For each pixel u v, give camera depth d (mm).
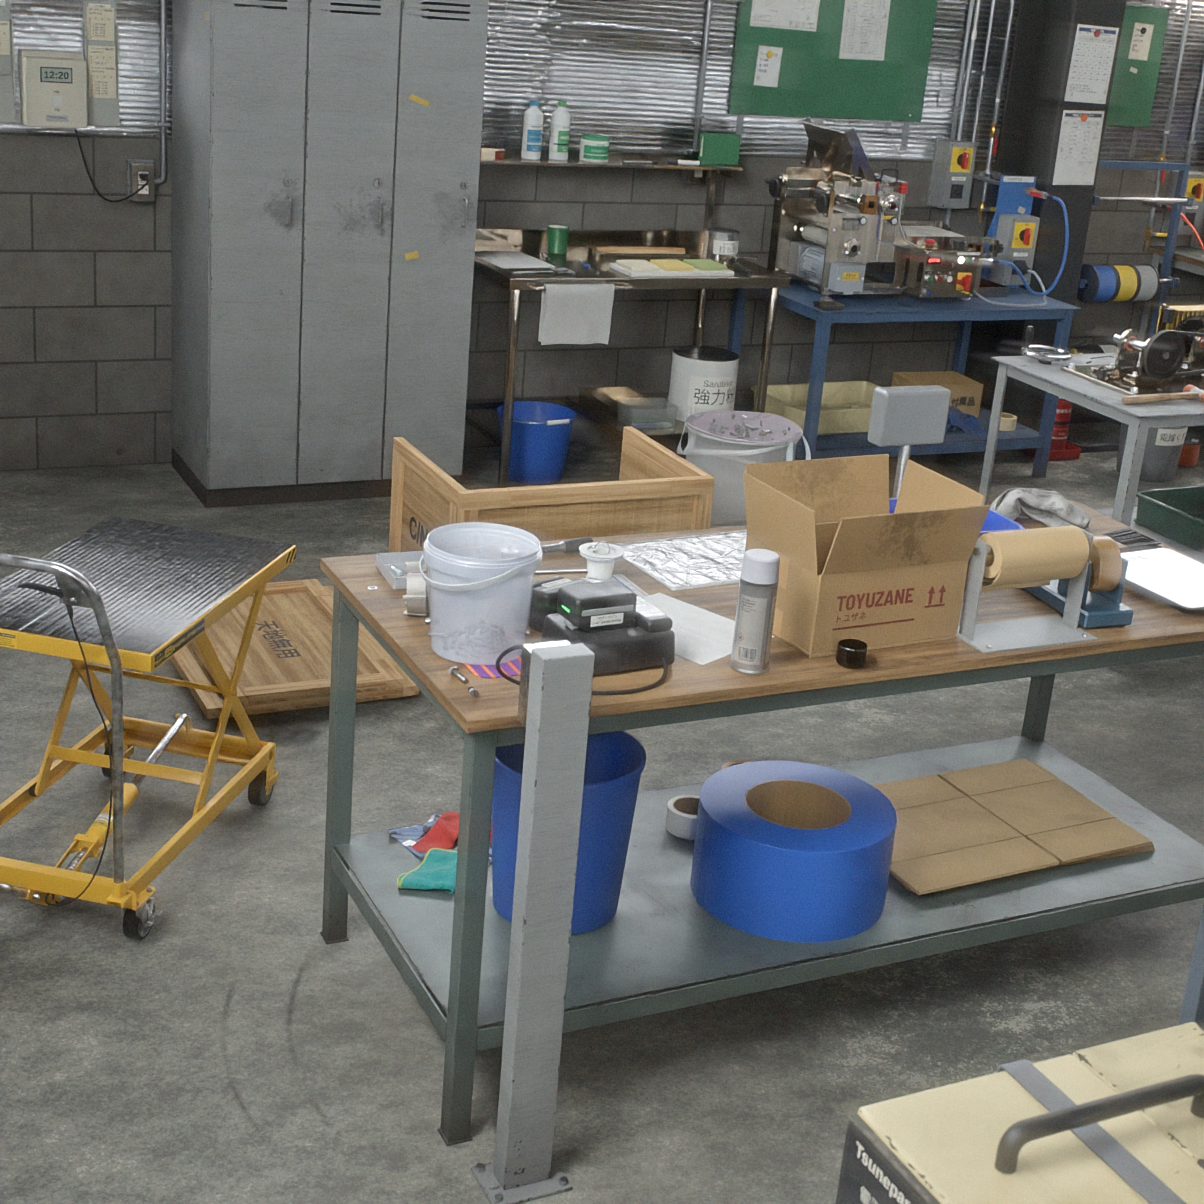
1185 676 5622
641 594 3493
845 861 3454
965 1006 3754
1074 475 7701
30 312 6320
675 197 7306
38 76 5952
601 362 7407
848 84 7469
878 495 3553
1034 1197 1846
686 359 6999
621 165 6865
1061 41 7695
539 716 2780
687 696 3064
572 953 3385
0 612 3621
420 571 3247
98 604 3301
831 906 3480
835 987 3777
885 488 3559
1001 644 3405
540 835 2856
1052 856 3884
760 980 3393
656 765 4692
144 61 6210
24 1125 3133
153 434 6664
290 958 3695
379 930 3440
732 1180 3165
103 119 6179
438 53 6083
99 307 6421
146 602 3740
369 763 4555
